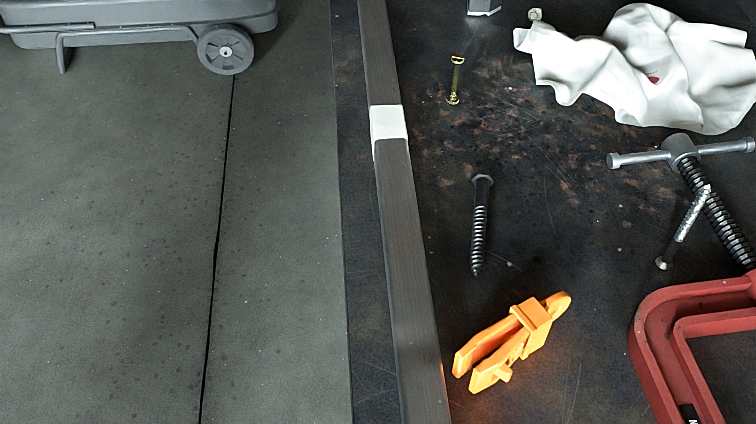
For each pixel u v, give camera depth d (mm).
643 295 445
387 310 435
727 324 415
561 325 429
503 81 591
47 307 1566
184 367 1470
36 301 1576
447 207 493
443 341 420
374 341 420
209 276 1629
